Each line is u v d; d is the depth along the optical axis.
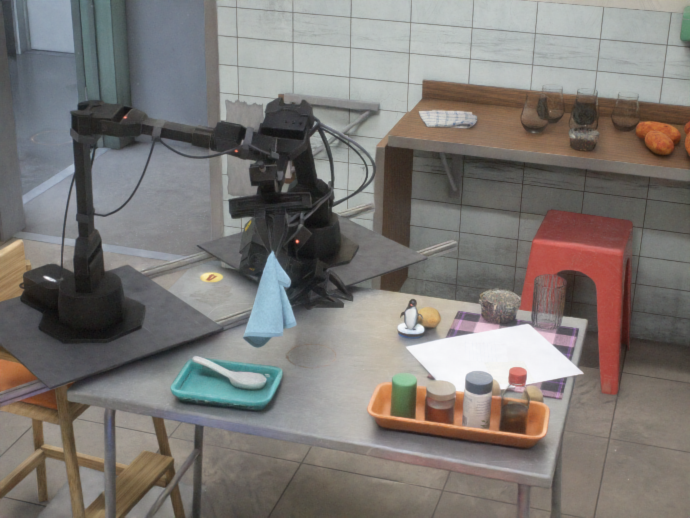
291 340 2.322
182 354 2.262
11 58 7.047
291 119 2.324
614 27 3.494
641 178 3.653
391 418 1.989
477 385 1.962
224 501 3.014
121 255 4.419
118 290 2.285
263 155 2.112
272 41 3.848
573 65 3.577
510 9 3.567
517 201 3.810
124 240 4.550
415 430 2.003
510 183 3.793
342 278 2.527
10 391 2.088
